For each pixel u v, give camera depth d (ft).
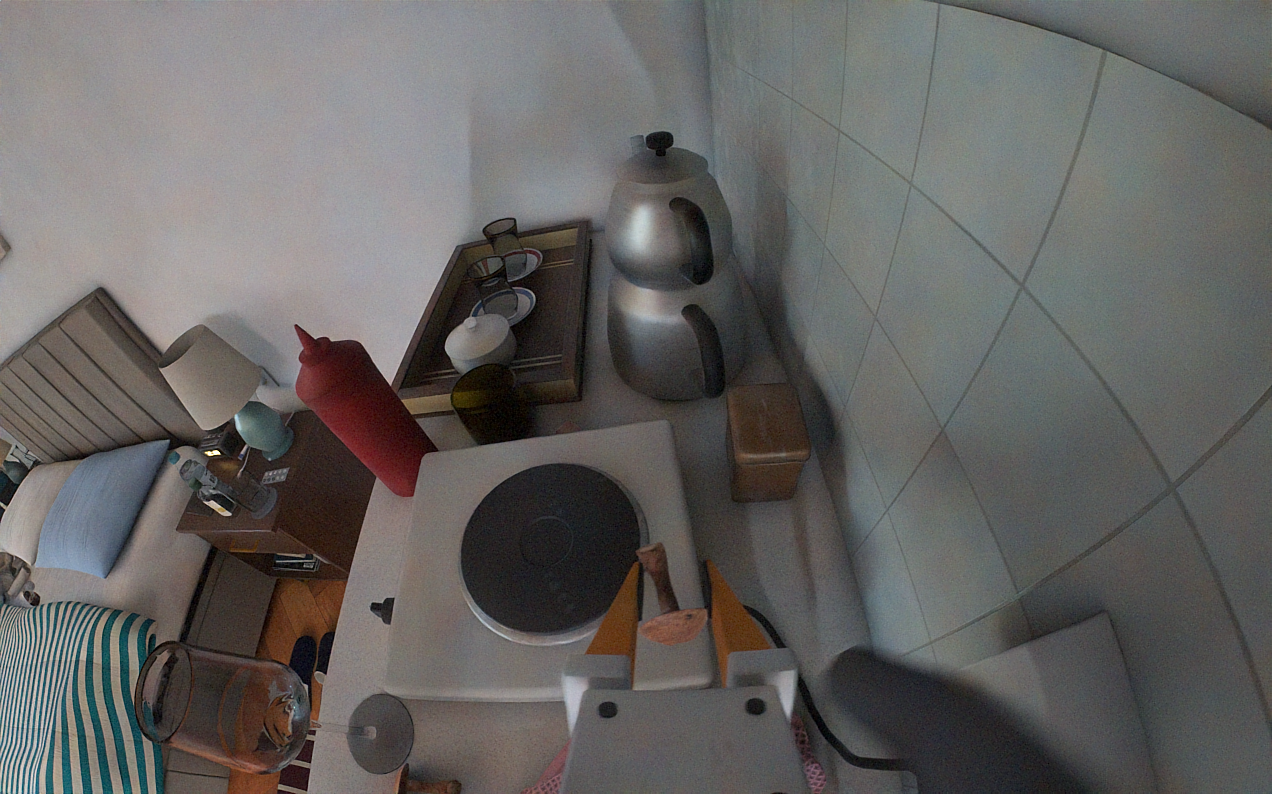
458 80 1.975
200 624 3.397
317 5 1.549
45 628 2.284
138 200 2.159
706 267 1.126
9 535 3.044
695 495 1.453
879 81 0.657
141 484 3.291
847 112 0.814
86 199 2.021
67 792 1.383
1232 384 0.174
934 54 0.483
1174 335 0.236
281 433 3.502
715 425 1.616
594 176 2.448
